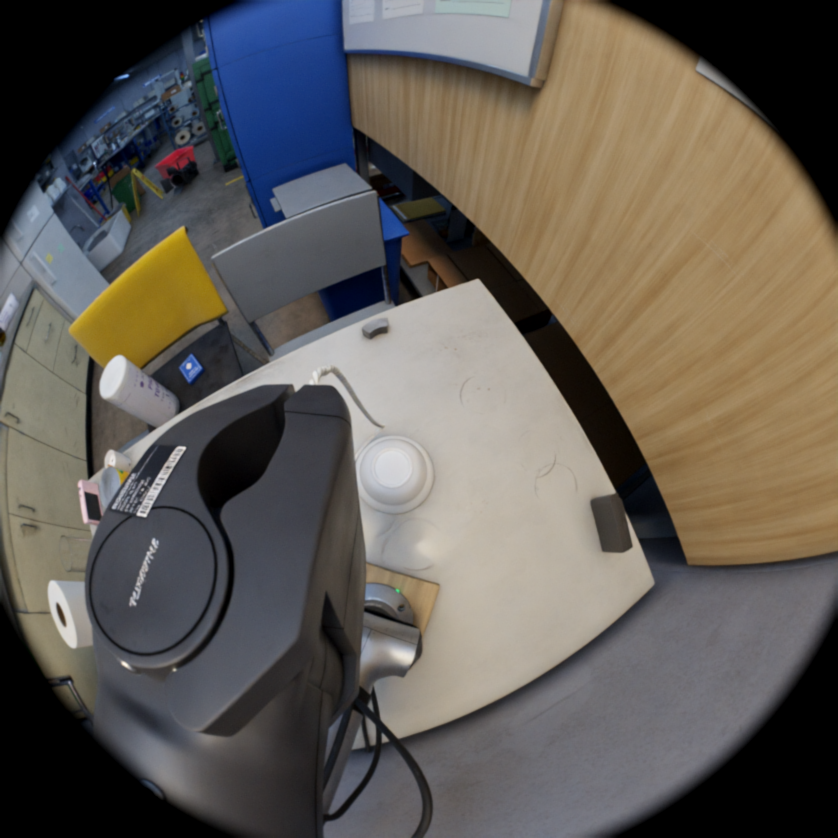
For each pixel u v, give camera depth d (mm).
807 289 95
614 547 410
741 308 197
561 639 398
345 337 551
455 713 353
